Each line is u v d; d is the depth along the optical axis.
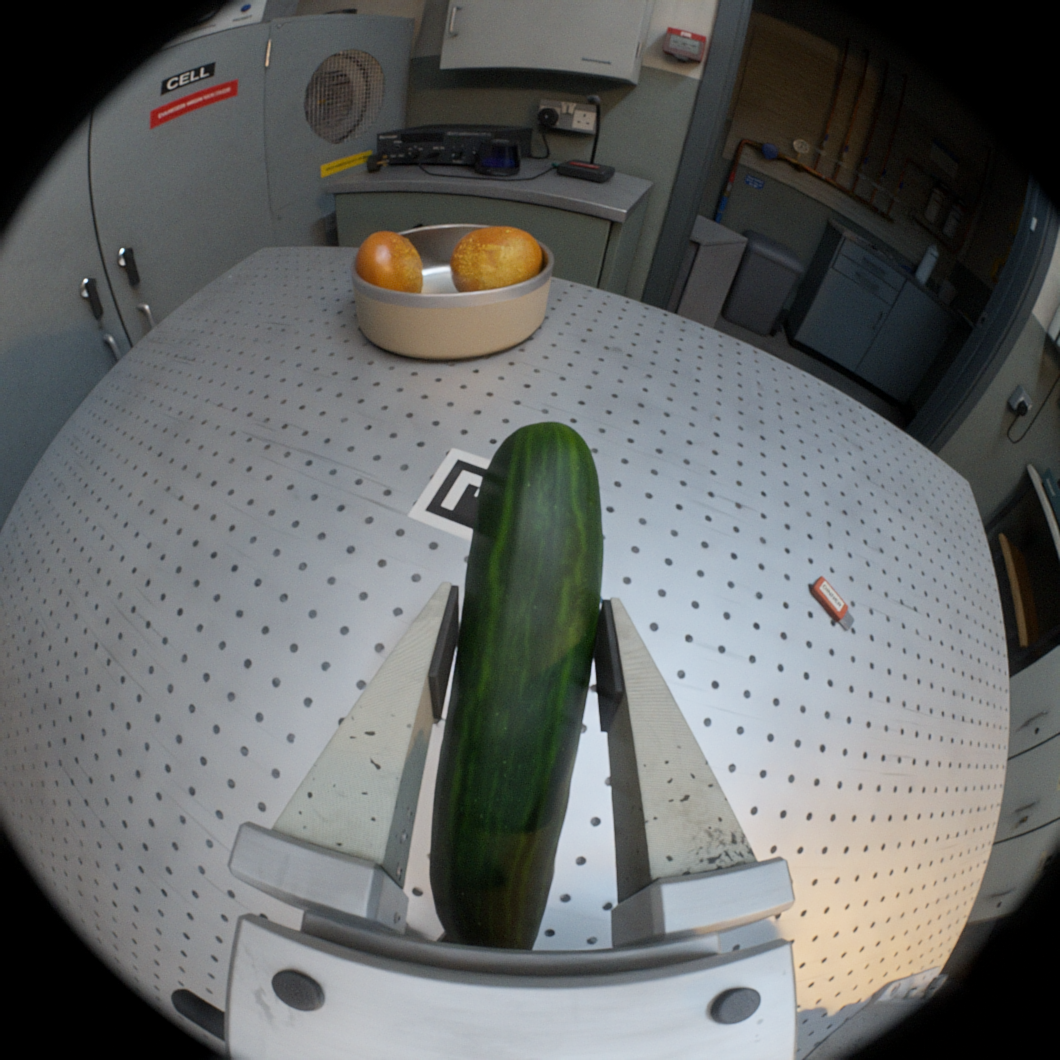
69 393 0.331
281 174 0.548
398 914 0.051
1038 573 0.848
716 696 0.247
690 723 0.237
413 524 0.289
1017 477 0.827
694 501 0.328
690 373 0.424
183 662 0.212
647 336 0.453
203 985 0.069
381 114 0.665
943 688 0.256
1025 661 0.805
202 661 0.215
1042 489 0.676
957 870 0.139
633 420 0.370
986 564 0.352
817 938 0.143
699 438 0.369
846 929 0.141
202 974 0.078
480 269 0.386
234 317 0.422
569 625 0.108
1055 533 0.570
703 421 0.383
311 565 0.263
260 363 0.370
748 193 1.680
